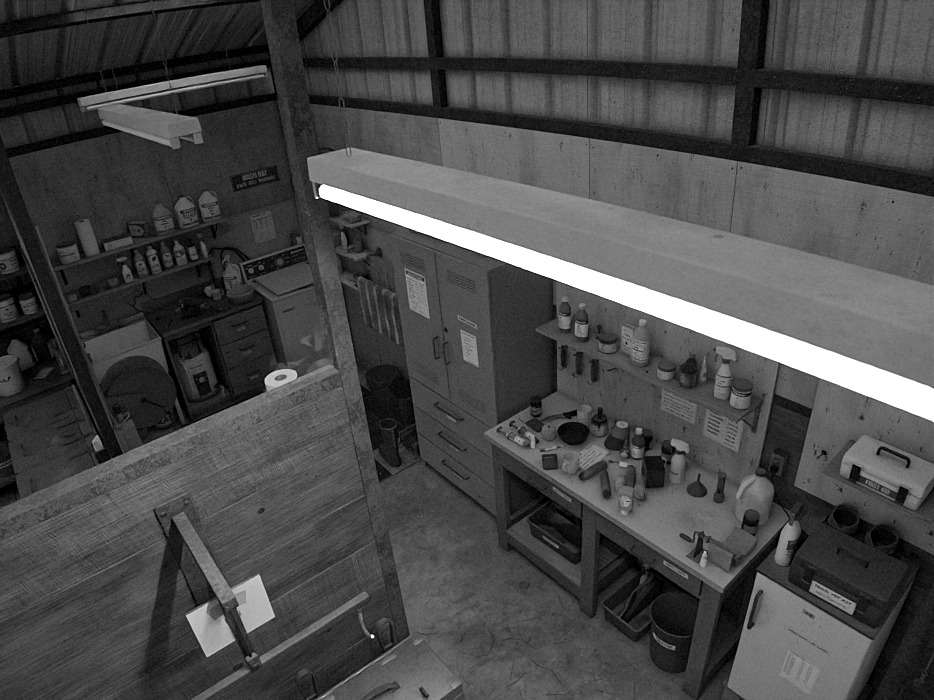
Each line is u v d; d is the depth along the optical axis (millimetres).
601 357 3185
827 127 2206
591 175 3090
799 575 2350
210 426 1715
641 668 3197
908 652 1993
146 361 4228
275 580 2041
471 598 3680
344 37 4442
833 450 2575
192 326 5194
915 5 1831
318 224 1713
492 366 3517
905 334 498
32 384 4560
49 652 1599
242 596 1556
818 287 567
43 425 4159
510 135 3423
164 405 4226
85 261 4718
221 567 1883
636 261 696
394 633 2534
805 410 2634
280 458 1893
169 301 5551
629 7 2640
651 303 704
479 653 3355
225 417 1748
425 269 3690
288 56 1500
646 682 3125
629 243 697
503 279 3333
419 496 4484
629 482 3077
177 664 1891
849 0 1981
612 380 3487
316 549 2111
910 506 2123
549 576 3779
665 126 2737
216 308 5351
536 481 3391
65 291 4956
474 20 3381
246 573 1954
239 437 1778
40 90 4356
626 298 730
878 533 2480
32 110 4372
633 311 3182
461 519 4256
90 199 4856
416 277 3802
